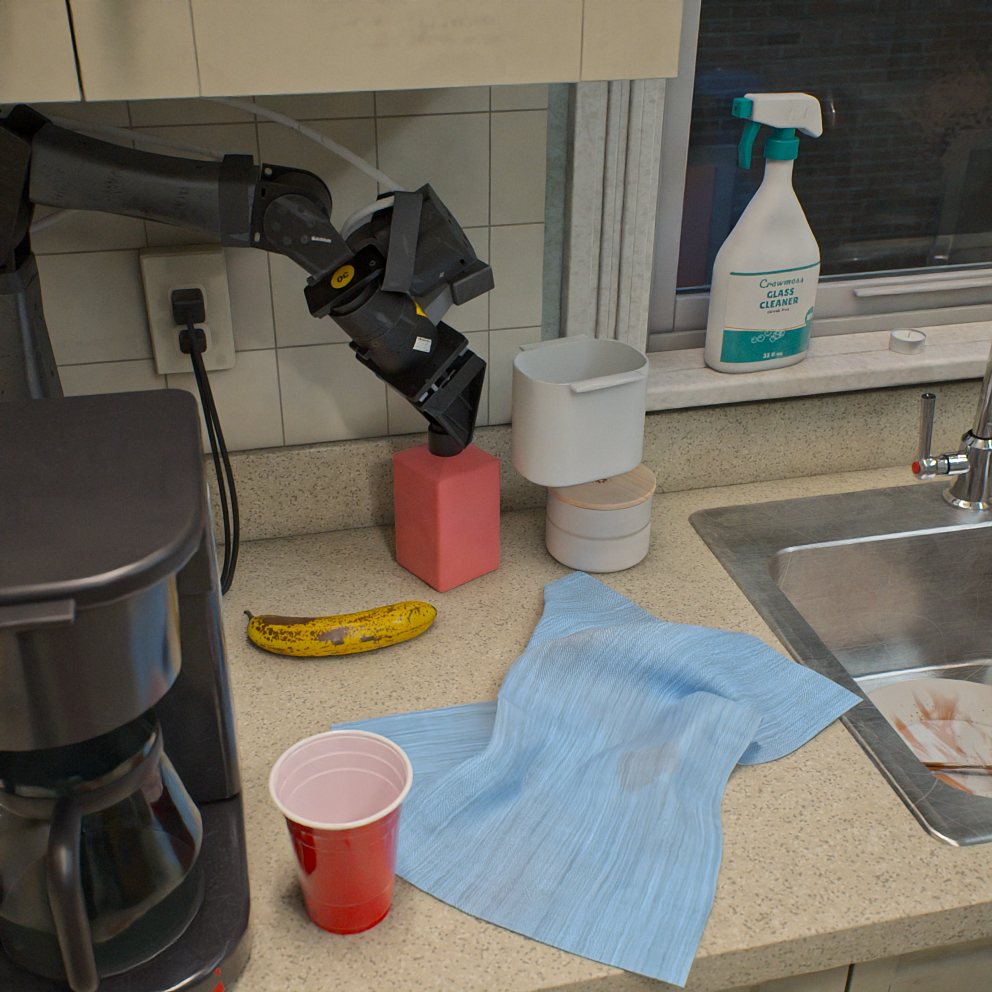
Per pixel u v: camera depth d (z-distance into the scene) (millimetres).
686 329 1401
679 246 1351
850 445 1435
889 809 966
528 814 953
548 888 890
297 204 976
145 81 775
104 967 783
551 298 1276
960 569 1365
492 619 1185
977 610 1397
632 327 1300
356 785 876
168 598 701
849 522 1346
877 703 1328
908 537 1329
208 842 880
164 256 1125
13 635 633
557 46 826
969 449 1343
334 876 817
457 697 1081
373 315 1034
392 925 862
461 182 1186
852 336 1437
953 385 1429
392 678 1104
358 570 1259
